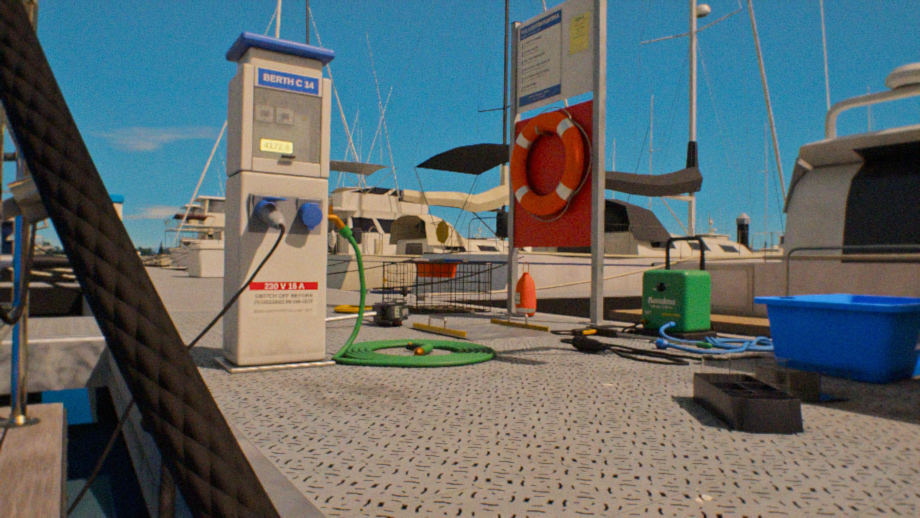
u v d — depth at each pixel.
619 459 0.950
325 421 1.151
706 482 0.850
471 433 1.087
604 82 3.196
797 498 0.790
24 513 0.696
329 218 1.882
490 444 1.022
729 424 1.145
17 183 0.622
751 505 0.766
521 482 0.849
